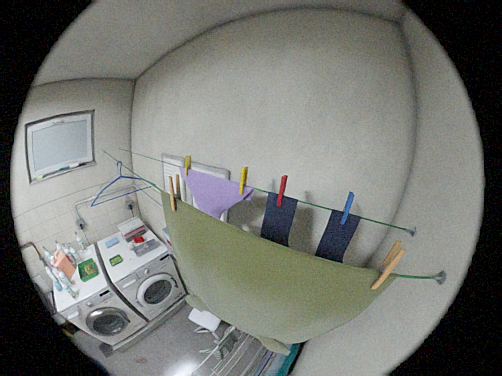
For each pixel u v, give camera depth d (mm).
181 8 234
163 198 296
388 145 271
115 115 855
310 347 325
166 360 466
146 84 780
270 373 253
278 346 258
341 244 281
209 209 464
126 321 509
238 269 210
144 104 830
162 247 1028
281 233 354
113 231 1029
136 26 242
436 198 114
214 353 382
